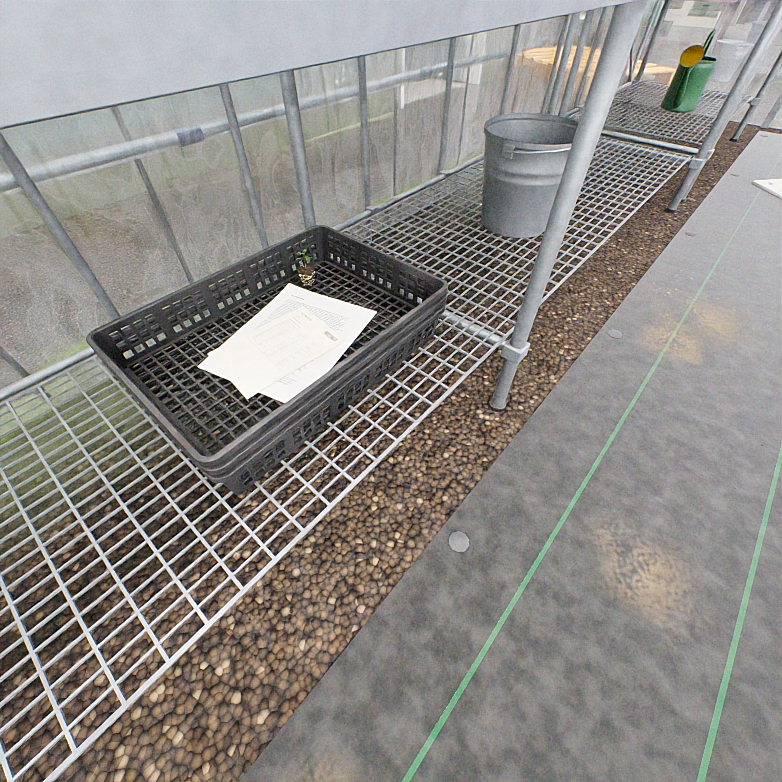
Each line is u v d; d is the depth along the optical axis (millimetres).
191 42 115
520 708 574
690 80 1804
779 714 569
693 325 1154
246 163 982
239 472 519
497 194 1014
